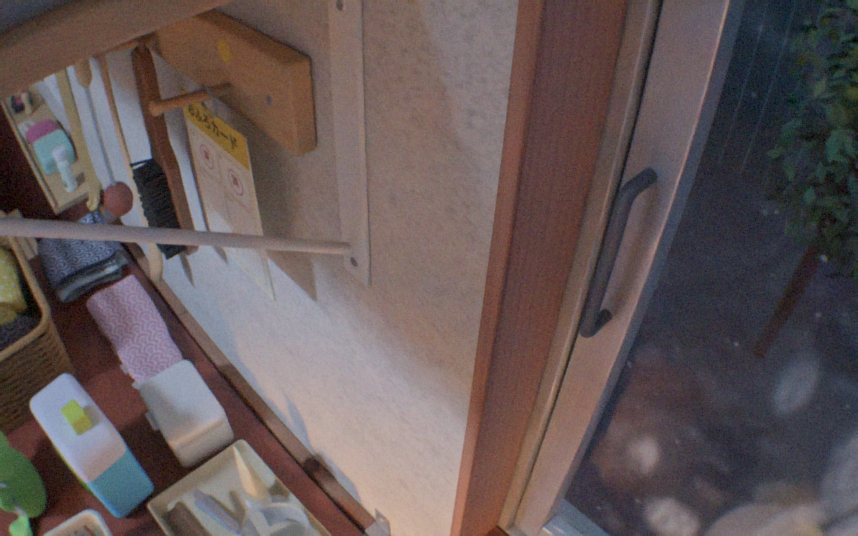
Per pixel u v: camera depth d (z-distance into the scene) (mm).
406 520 644
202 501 706
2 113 1848
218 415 761
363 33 297
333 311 496
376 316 442
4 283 840
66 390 649
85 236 254
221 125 395
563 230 320
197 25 395
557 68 234
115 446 633
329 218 422
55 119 1265
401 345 435
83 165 893
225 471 777
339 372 556
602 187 310
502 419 421
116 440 634
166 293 979
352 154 351
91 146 1019
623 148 294
